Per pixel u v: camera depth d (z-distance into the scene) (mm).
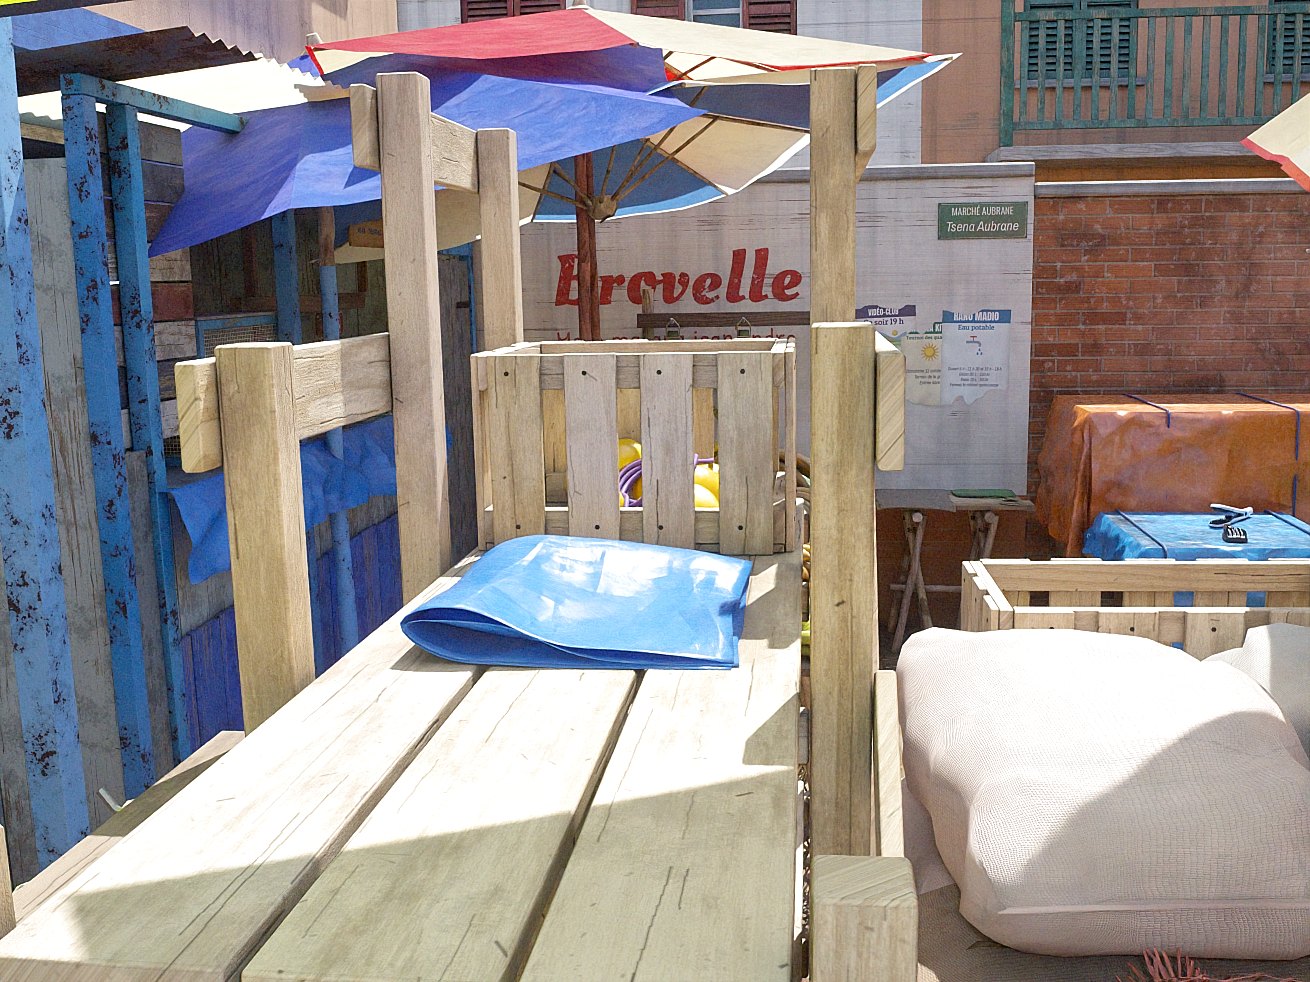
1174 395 6195
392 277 1462
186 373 1013
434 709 1016
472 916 685
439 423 1510
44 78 3164
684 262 6477
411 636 1137
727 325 6288
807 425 6546
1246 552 4689
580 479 1561
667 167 5568
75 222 3066
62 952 649
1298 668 1330
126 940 661
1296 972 1005
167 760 3466
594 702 1030
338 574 4503
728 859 745
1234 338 6234
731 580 1346
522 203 5480
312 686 1079
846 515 1002
